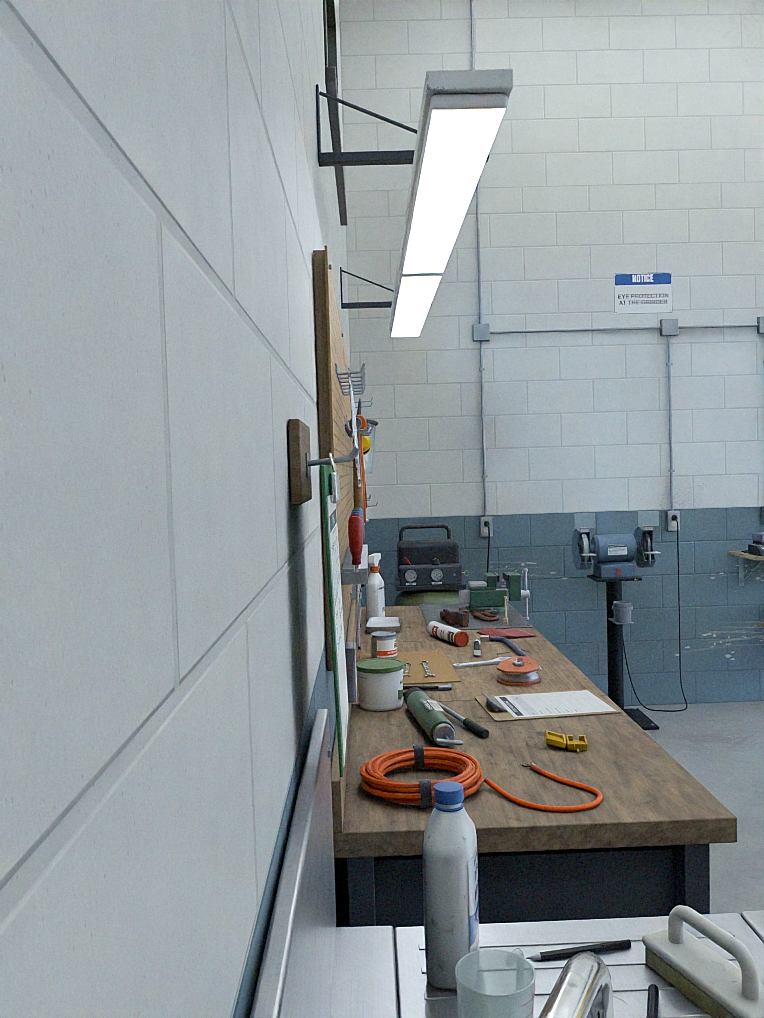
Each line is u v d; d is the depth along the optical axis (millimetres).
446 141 1540
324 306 1469
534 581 5262
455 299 5181
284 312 910
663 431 5233
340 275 3366
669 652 5292
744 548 5271
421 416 5209
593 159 5157
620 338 5205
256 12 729
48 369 223
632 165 5161
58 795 221
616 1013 946
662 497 5250
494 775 1696
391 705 2178
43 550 216
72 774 231
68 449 237
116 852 268
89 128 263
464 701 2242
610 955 1063
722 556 5271
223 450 494
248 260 630
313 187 1576
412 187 1864
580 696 2240
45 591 217
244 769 534
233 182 565
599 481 5241
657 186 5169
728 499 5257
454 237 2186
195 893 380
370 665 2208
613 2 5118
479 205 5159
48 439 222
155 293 342
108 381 276
